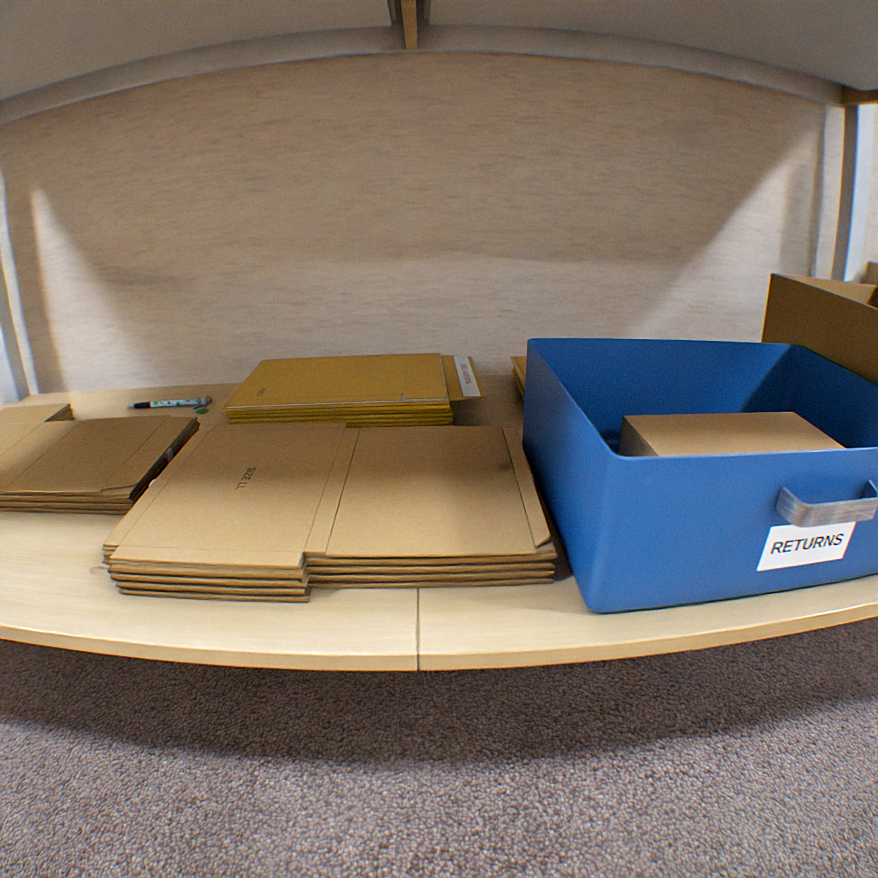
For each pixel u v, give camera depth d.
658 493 0.339
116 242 0.823
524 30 0.652
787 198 0.792
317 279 0.863
